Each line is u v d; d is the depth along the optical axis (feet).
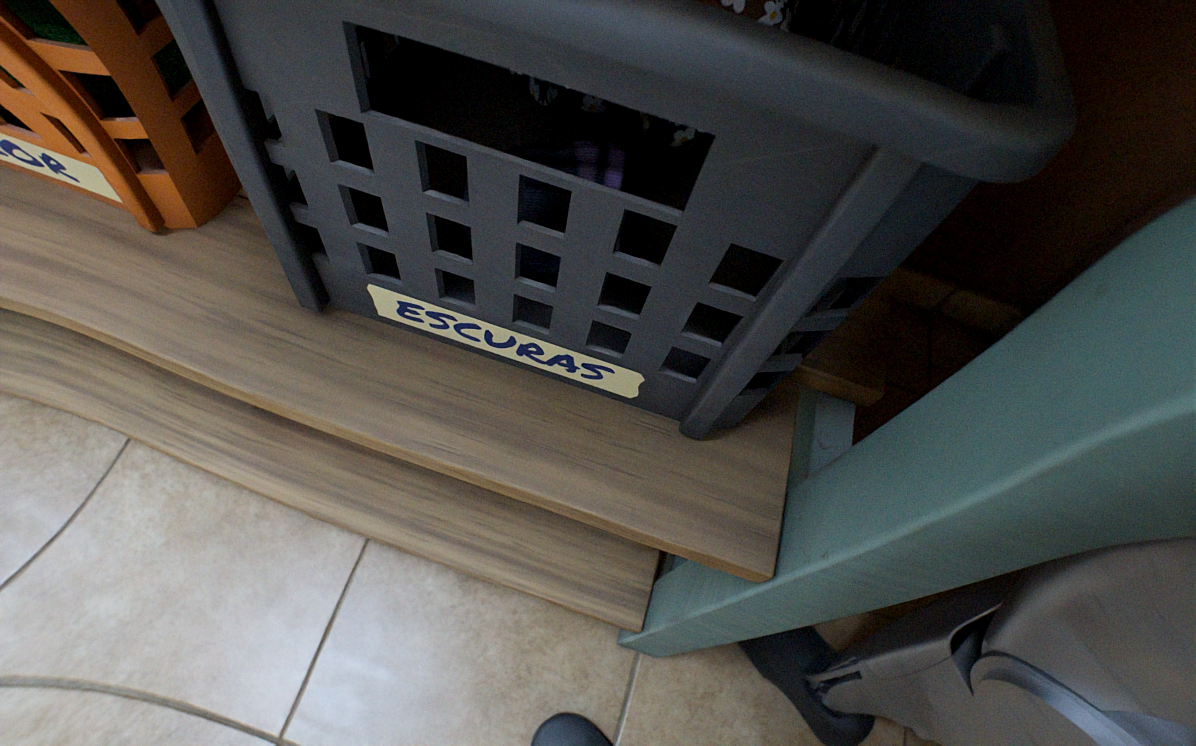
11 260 0.948
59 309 0.918
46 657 1.797
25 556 1.907
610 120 1.298
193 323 0.944
